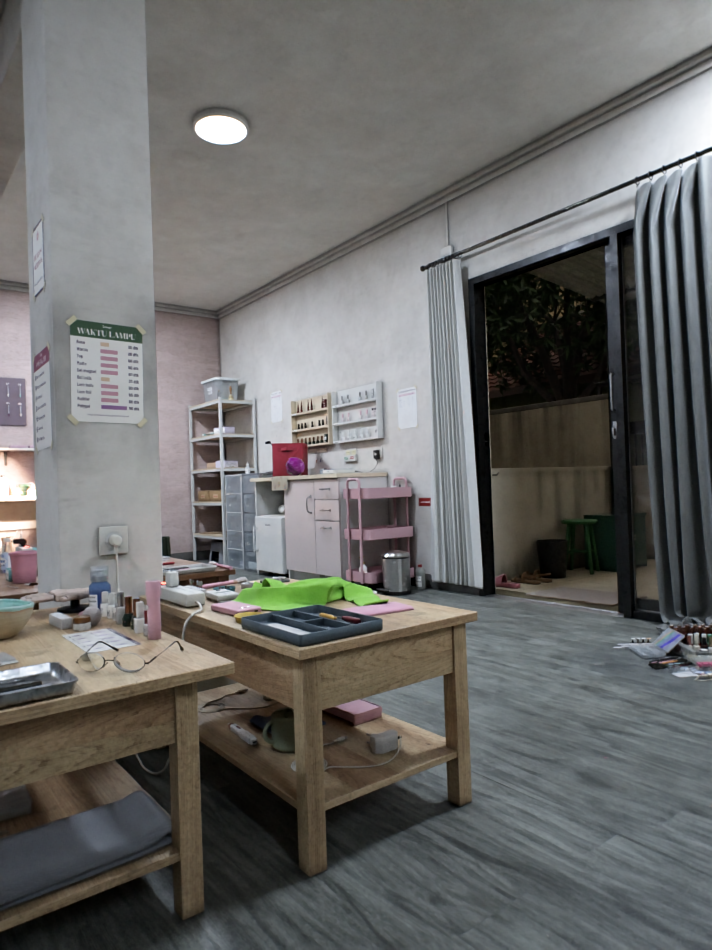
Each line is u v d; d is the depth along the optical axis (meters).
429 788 1.618
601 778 1.640
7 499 5.453
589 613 3.628
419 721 2.075
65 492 1.867
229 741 1.628
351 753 1.530
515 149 3.928
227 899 1.207
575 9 2.771
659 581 3.266
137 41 2.032
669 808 1.481
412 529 4.759
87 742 1.067
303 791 1.277
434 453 4.526
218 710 1.850
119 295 1.976
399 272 4.890
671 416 3.226
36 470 2.068
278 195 4.437
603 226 3.555
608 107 3.464
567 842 1.357
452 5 2.723
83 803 1.349
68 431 1.877
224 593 1.797
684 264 3.085
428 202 4.561
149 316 2.031
